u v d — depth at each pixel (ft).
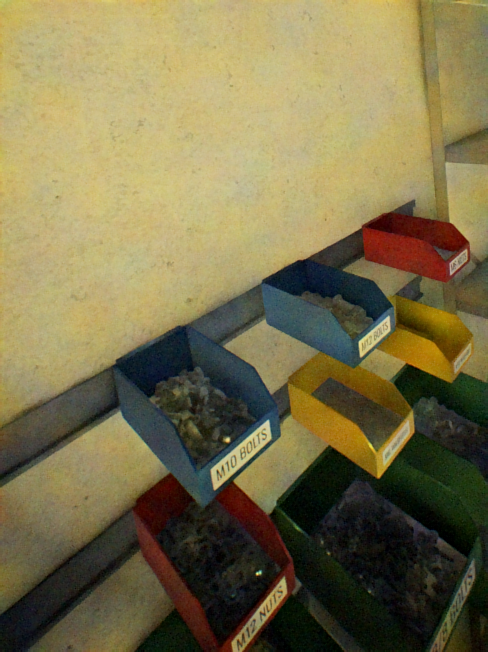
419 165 3.619
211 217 2.140
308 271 2.559
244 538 1.812
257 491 2.392
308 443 2.687
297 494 2.549
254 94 2.322
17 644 1.563
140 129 1.868
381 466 2.121
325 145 2.749
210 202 2.134
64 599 1.675
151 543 1.730
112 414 1.767
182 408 1.719
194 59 2.053
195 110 2.063
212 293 2.152
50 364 1.632
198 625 1.520
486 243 4.708
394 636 1.917
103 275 1.767
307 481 2.610
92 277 1.736
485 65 4.593
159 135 1.932
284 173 2.494
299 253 2.597
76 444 1.705
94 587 1.728
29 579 1.595
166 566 1.648
